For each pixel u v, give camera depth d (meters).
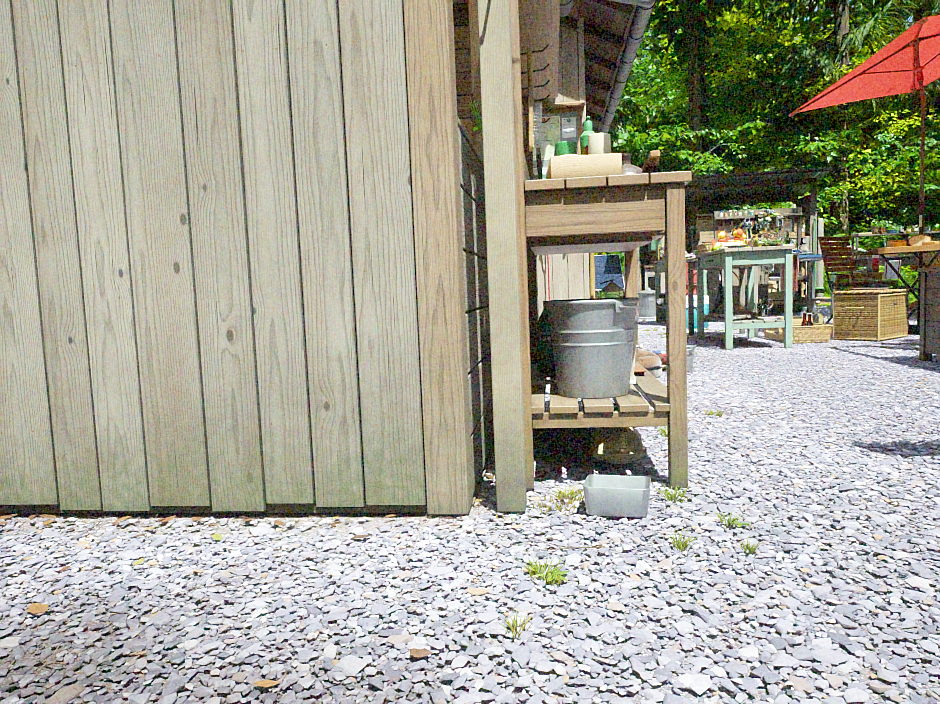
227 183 1.659
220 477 1.731
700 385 3.617
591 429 2.452
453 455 1.656
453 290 1.619
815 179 12.062
